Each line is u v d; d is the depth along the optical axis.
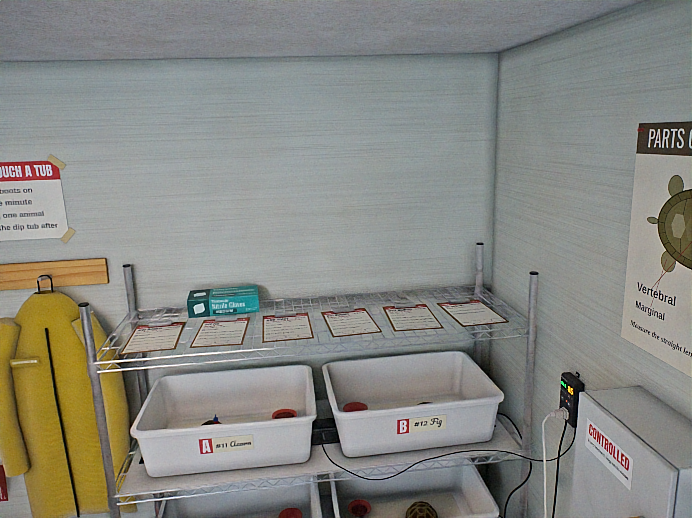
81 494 1.952
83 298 1.913
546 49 1.575
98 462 1.933
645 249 1.198
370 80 1.872
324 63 1.840
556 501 1.689
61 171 1.809
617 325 1.320
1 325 1.772
